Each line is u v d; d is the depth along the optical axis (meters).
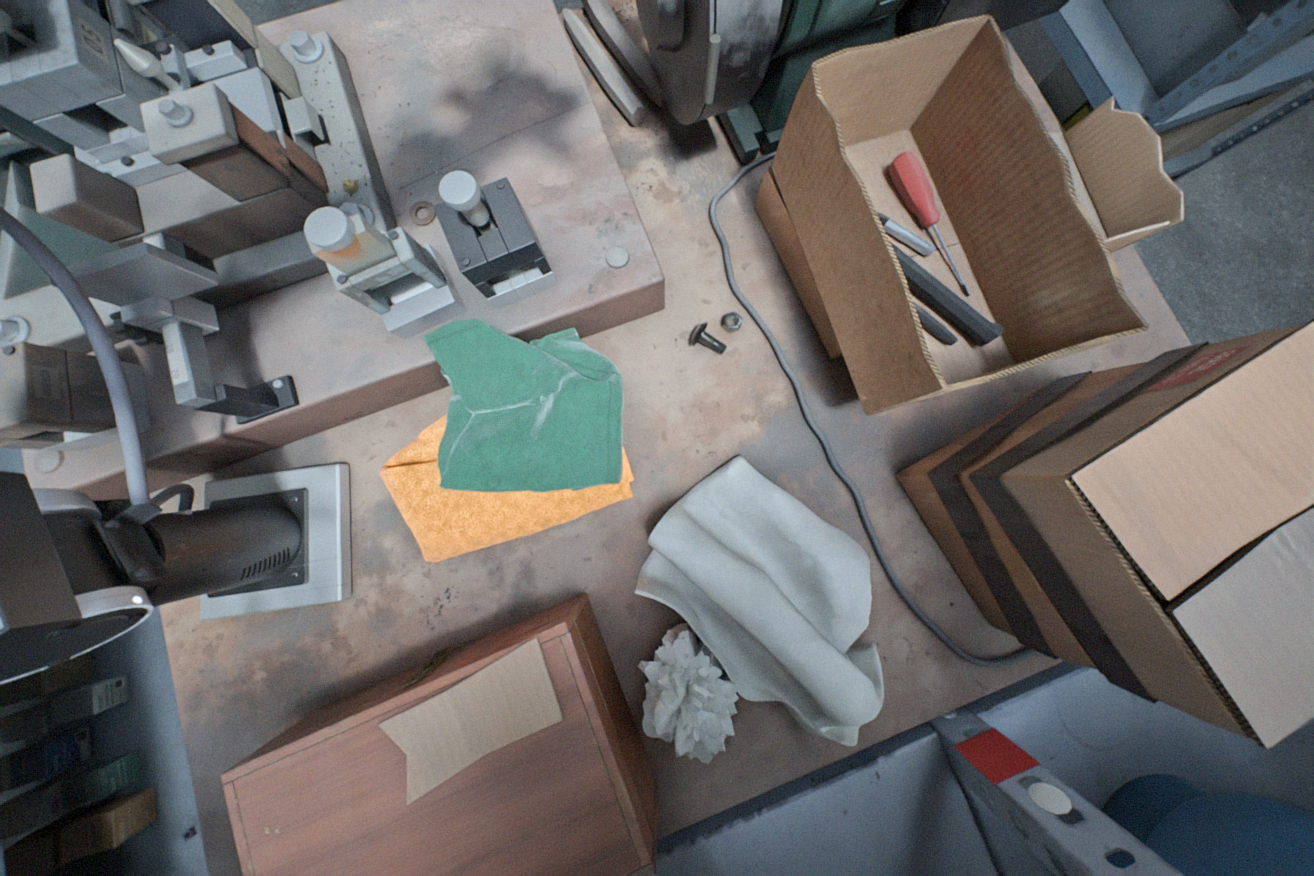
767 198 0.349
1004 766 0.267
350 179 0.288
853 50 0.248
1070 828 0.222
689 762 0.309
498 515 0.304
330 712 0.284
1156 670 0.204
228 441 0.298
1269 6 0.783
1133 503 0.192
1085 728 0.314
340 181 0.294
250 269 0.283
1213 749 0.312
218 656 0.319
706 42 0.251
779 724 0.313
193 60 0.257
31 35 0.211
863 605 0.279
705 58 0.260
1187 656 0.186
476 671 0.255
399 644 0.321
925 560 0.332
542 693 0.251
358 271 0.244
